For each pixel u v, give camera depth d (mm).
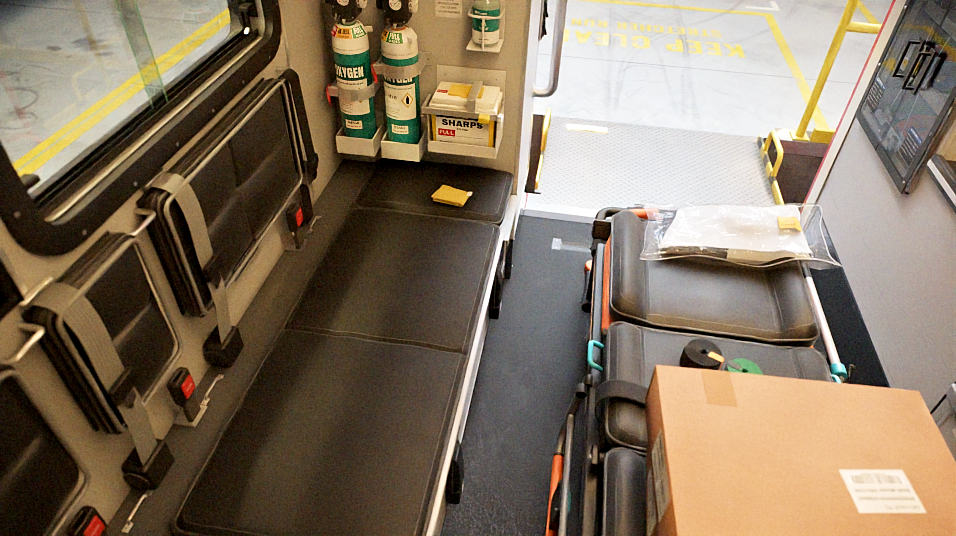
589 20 4297
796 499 940
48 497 917
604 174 2846
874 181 1964
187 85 1281
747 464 982
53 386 964
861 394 1092
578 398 1483
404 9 1632
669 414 1049
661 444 1036
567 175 2831
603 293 1690
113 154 1077
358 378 1328
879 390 1099
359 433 1224
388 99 1794
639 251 1697
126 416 1051
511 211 1963
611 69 3703
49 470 915
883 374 1765
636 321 1556
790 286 1586
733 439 1016
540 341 2073
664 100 3417
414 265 1600
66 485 957
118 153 1089
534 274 2322
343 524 1092
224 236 1310
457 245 1670
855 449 1008
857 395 1090
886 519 920
